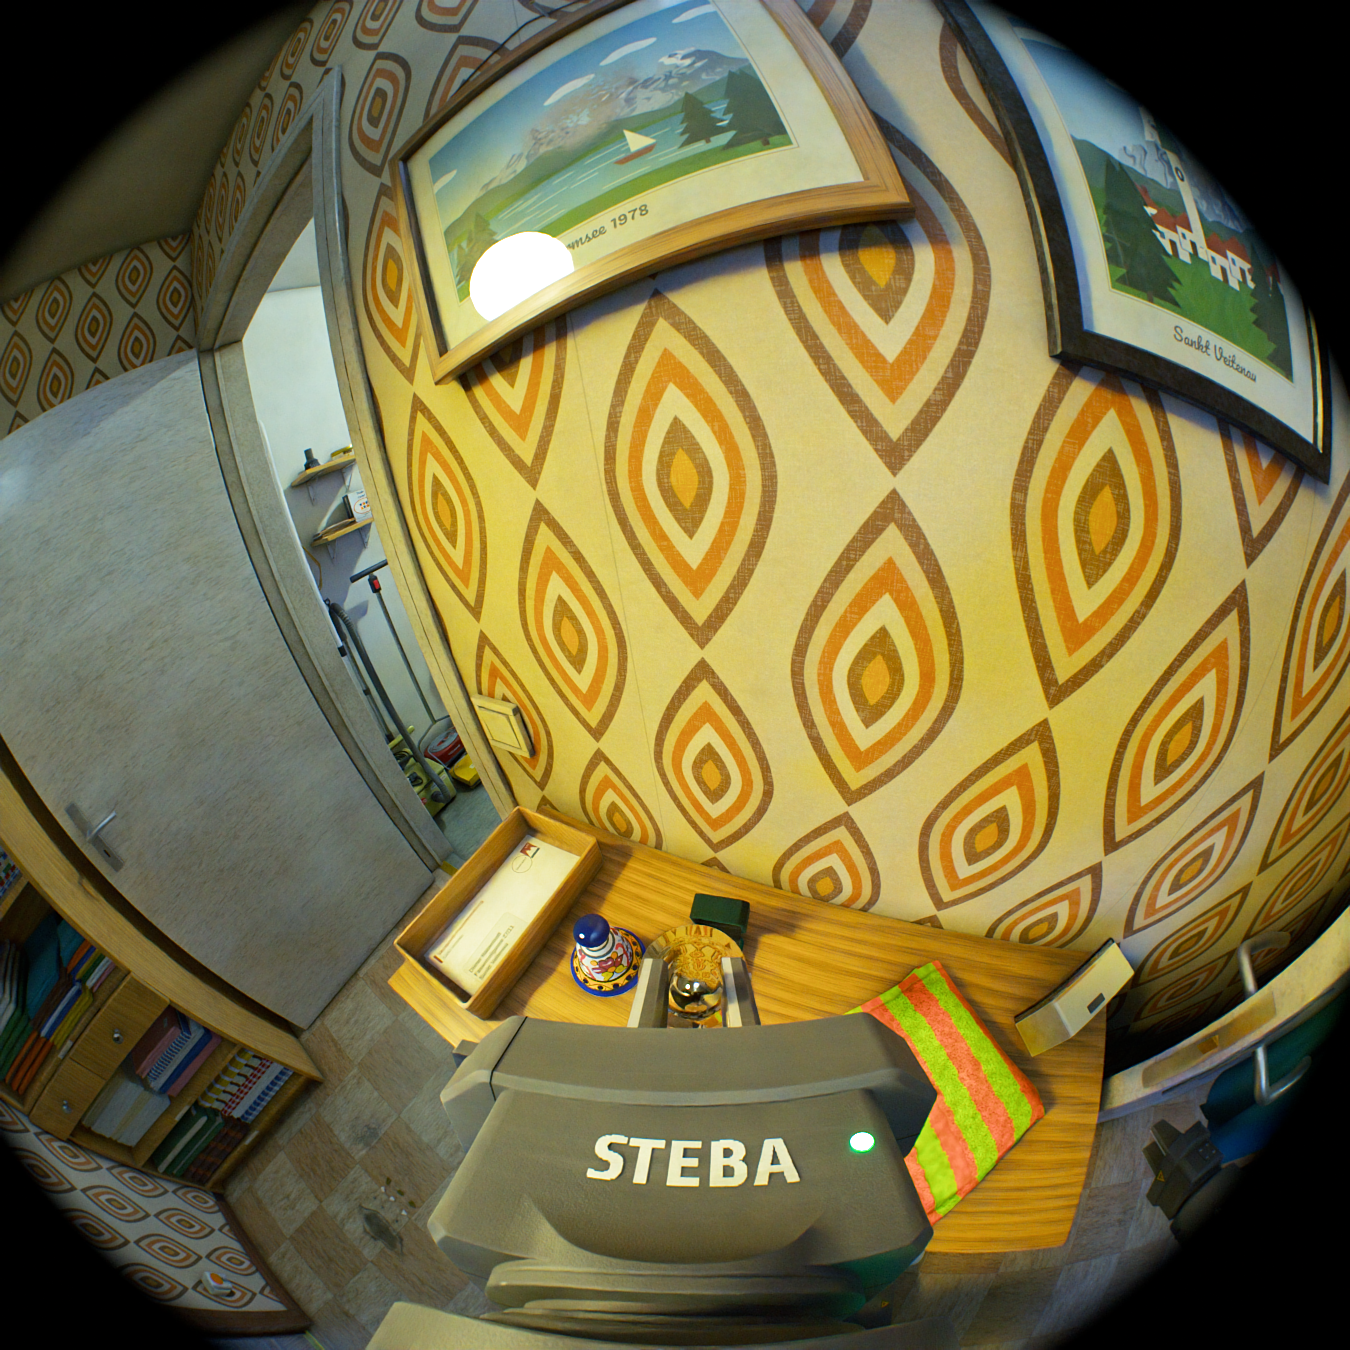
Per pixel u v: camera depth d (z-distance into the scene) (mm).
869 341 159
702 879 487
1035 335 106
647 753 438
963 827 290
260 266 356
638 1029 86
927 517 198
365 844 1266
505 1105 61
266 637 904
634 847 543
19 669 256
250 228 235
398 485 402
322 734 1102
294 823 1024
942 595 217
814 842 389
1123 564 136
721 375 210
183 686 698
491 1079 67
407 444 361
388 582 1830
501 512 354
